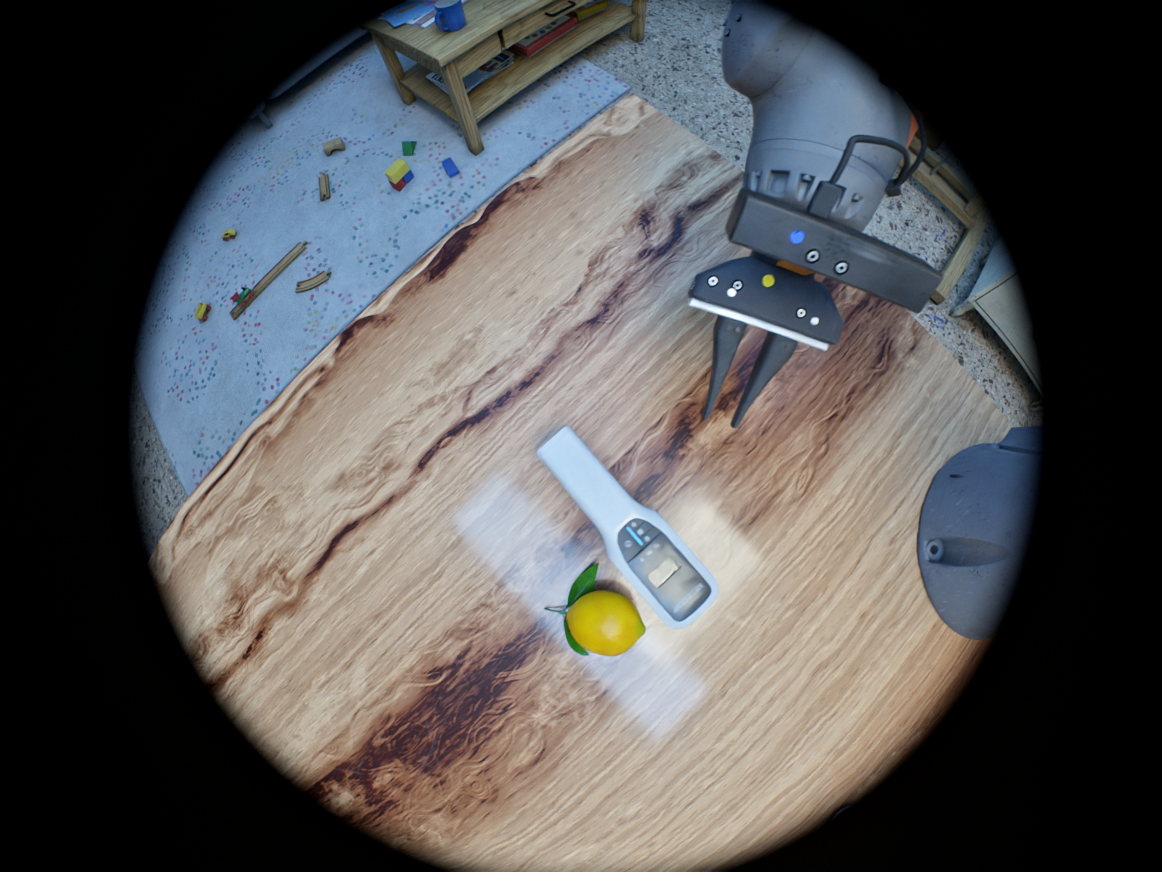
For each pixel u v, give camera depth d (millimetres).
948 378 449
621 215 501
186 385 1288
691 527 429
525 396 462
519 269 492
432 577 428
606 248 493
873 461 434
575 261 491
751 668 400
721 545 424
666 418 451
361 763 391
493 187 1377
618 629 354
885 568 412
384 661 413
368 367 475
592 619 361
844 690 390
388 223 1368
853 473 433
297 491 450
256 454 461
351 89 1523
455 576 428
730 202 501
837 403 448
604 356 467
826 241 200
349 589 428
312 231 1379
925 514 412
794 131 228
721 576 418
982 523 345
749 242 210
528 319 479
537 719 398
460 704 402
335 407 468
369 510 444
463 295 488
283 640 419
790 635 404
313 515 445
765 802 370
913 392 447
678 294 478
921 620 399
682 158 516
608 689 401
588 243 495
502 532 435
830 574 414
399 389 469
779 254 210
